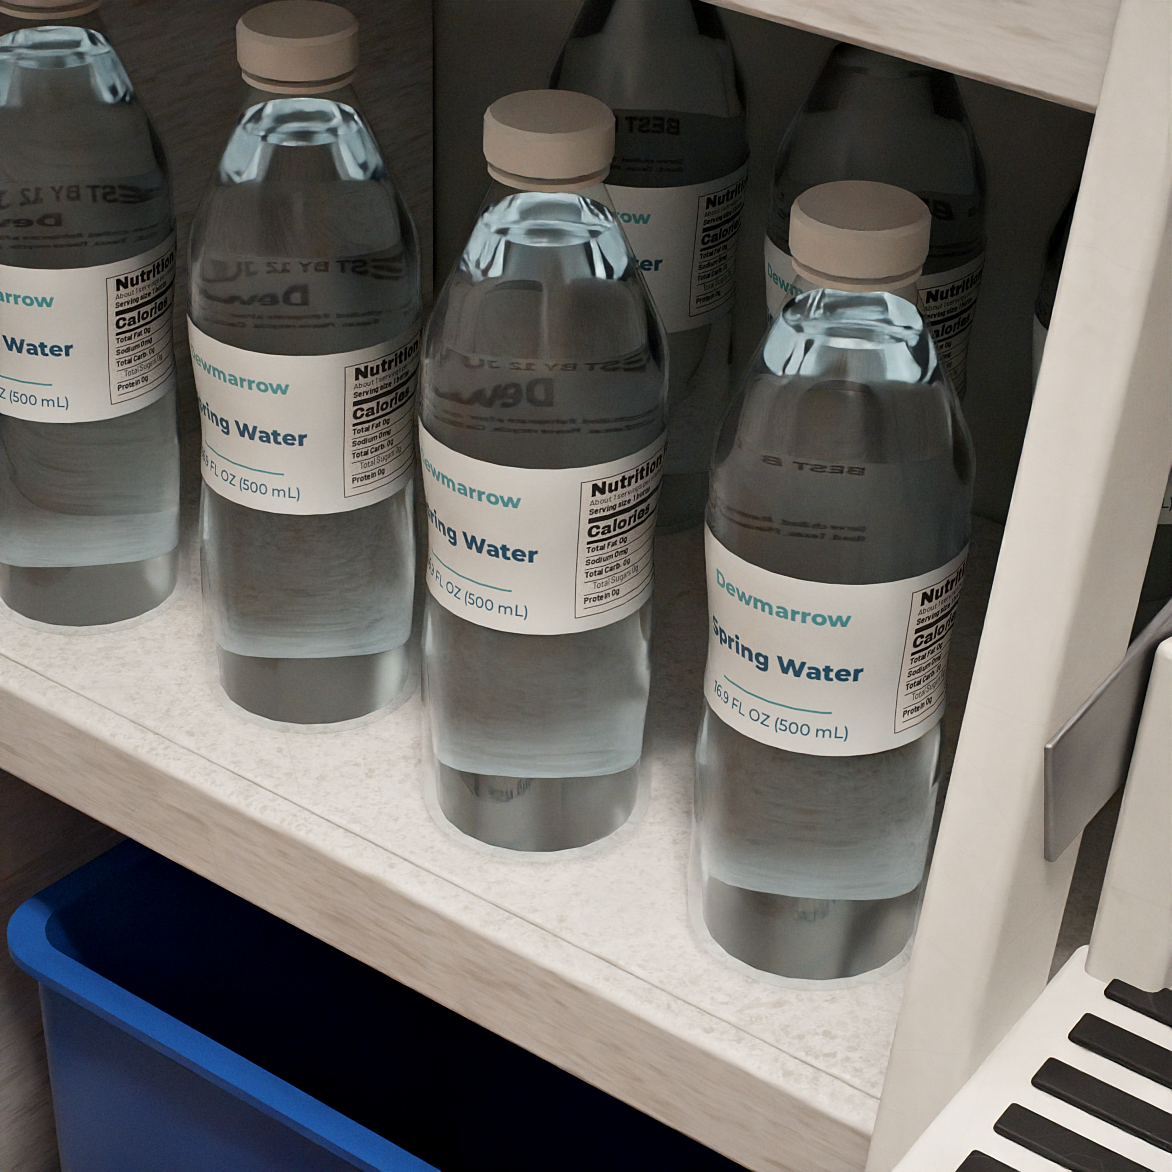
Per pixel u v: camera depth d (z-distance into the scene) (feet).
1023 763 1.913
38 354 2.852
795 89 3.218
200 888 3.352
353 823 2.750
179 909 3.335
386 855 2.706
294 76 2.583
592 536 2.535
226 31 3.234
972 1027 1.991
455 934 2.644
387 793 2.792
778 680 2.404
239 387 2.690
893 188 2.321
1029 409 3.187
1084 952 2.081
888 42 1.988
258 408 2.694
